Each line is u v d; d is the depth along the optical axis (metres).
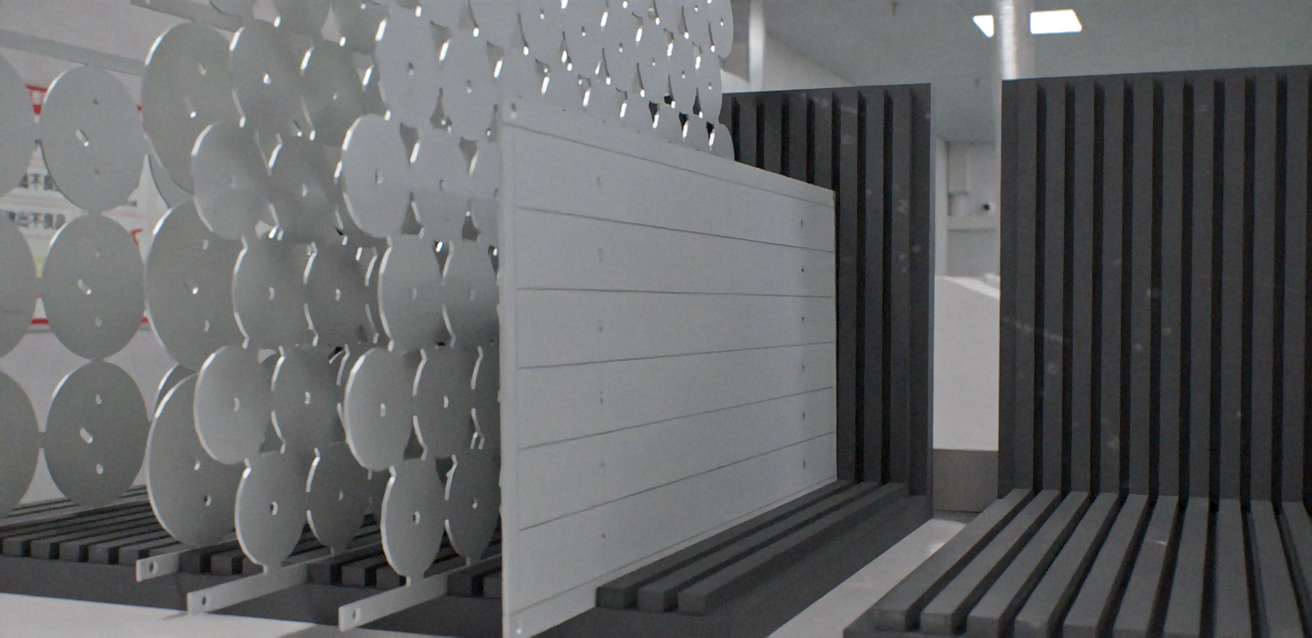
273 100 0.365
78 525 0.438
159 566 0.384
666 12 0.508
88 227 0.472
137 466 0.493
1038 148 0.540
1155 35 9.543
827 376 0.552
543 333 0.323
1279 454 0.512
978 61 10.595
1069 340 0.537
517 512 0.310
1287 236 0.506
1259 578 0.384
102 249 0.478
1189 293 0.522
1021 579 0.360
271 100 0.364
